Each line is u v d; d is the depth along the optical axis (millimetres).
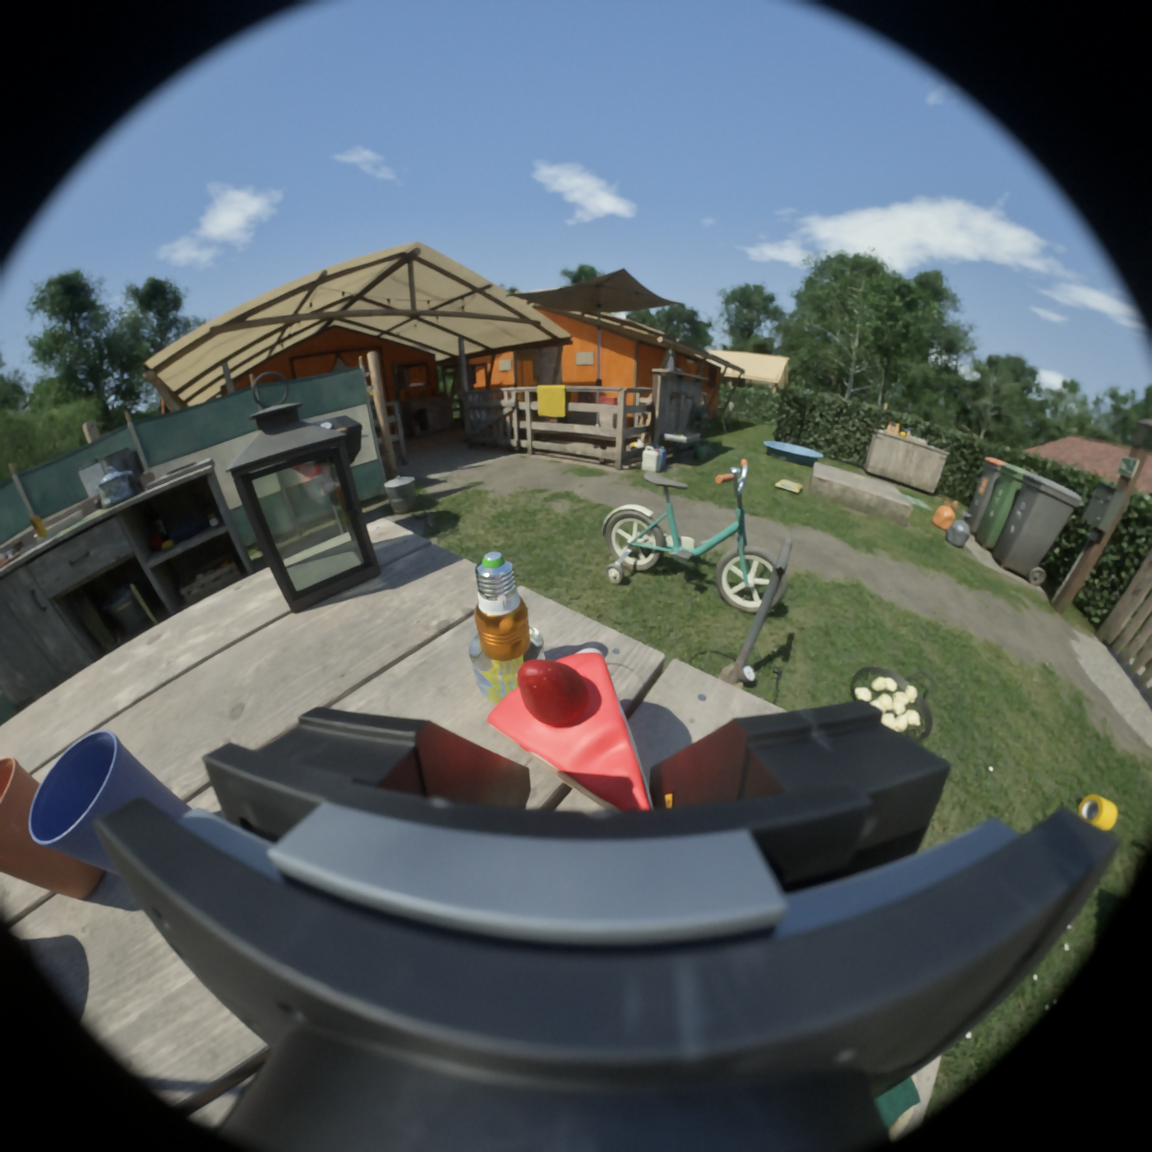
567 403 3735
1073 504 1122
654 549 1704
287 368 4781
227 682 254
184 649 286
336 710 51
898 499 2677
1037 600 1417
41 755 117
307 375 5153
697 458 4384
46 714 156
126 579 1248
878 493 2778
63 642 741
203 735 200
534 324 5061
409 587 397
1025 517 1575
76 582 776
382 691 261
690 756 67
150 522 1307
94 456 982
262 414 264
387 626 334
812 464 4753
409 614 351
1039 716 698
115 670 240
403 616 348
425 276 3705
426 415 7228
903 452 4141
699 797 58
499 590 209
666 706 248
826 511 2796
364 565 400
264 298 2086
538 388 3822
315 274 2324
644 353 5761
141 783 94
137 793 89
